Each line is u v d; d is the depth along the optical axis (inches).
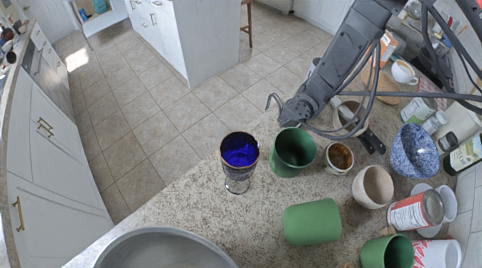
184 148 54.88
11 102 19.59
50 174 24.70
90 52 83.70
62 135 38.09
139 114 60.99
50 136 31.02
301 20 106.51
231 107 64.15
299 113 14.10
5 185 12.02
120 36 91.60
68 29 100.05
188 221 12.55
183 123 59.74
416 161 14.52
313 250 11.60
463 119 13.20
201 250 10.66
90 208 31.74
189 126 59.22
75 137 46.37
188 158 53.19
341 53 9.05
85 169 41.65
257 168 15.17
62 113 43.98
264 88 69.87
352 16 7.30
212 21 53.31
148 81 70.12
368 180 14.00
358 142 16.90
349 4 77.23
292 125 16.27
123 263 8.83
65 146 36.42
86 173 40.87
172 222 12.40
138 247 9.65
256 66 76.89
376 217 12.76
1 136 14.54
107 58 79.61
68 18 94.75
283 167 12.33
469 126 12.62
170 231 8.48
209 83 70.16
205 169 14.92
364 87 21.55
